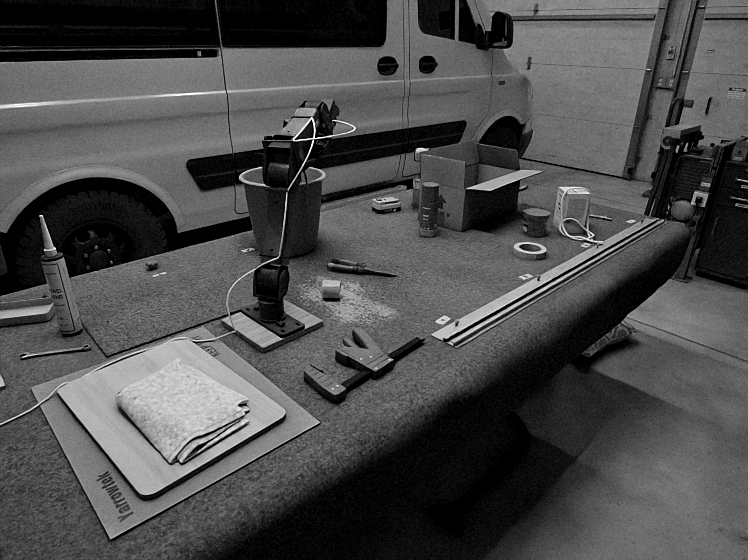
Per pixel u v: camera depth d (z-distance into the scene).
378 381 1.157
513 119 5.287
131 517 0.815
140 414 0.976
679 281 3.563
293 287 1.583
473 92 4.414
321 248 1.876
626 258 1.825
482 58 4.372
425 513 1.798
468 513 1.799
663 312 3.152
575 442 2.123
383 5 3.522
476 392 1.198
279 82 3.153
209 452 0.930
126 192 3.064
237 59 2.934
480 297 1.538
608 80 6.008
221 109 2.950
